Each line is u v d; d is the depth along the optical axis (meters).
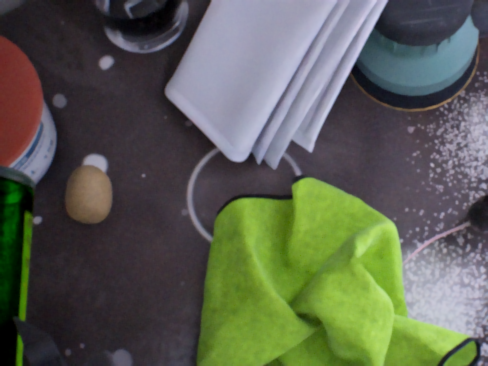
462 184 1.060
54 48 1.104
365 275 0.975
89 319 1.020
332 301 0.971
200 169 1.065
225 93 1.027
